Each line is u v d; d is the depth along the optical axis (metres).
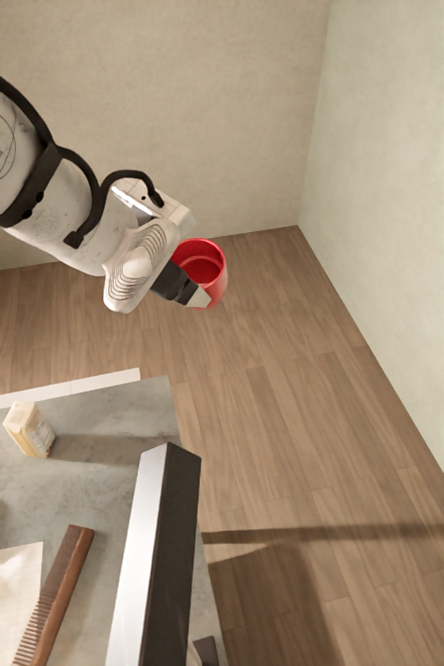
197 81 1.883
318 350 1.982
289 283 2.270
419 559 1.420
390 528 1.483
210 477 1.602
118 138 1.983
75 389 0.781
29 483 0.667
